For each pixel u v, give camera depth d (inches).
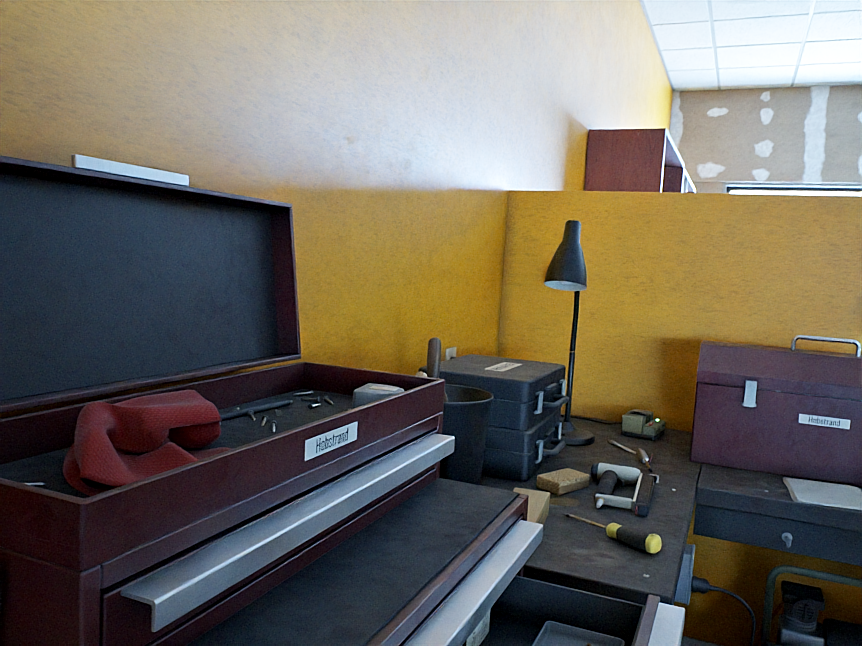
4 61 30.49
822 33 197.44
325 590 28.32
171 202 39.04
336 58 54.26
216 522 24.66
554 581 45.17
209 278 41.61
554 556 47.44
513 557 35.58
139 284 36.76
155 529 22.01
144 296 37.04
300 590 28.20
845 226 80.60
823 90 249.35
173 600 21.09
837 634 70.34
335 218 56.11
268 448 27.09
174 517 22.73
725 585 87.72
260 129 46.66
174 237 39.15
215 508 24.55
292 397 43.81
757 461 71.12
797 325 83.05
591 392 92.91
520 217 95.36
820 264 81.79
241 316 44.15
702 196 86.33
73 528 19.62
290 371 45.44
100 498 19.97
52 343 32.01
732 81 250.84
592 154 137.74
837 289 81.25
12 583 20.73
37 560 20.30
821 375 69.19
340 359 58.72
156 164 38.77
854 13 181.52
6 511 20.66
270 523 26.76
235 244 43.87
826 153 250.04
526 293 95.61
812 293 82.27
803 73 236.24
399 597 28.10
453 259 79.72
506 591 41.27
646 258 89.29
